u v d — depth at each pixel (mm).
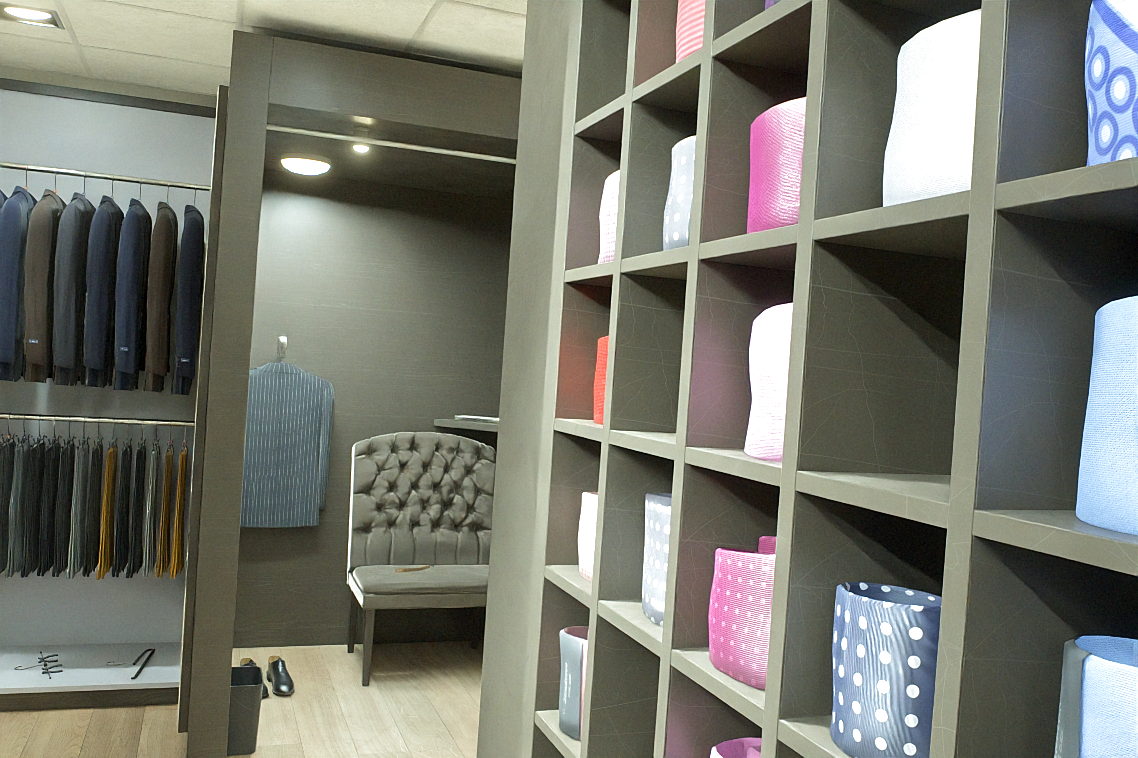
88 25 3520
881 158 442
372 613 4258
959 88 375
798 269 439
